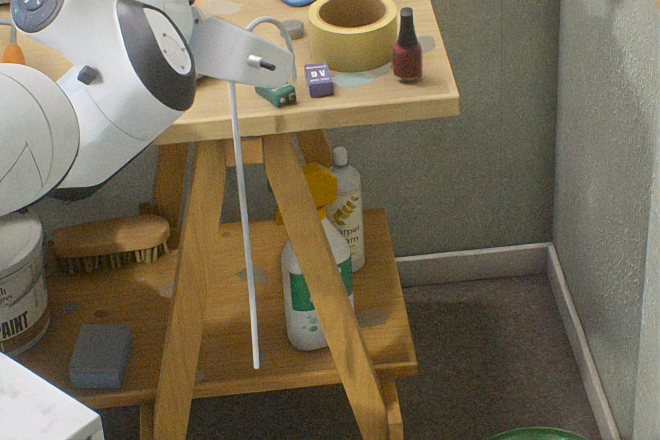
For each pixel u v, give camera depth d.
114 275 2.371
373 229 2.428
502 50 2.558
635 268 2.197
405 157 2.656
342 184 2.257
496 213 2.738
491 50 2.556
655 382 1.719
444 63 1.864
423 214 2.725
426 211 2.722
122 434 2.541
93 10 1.433
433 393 2.579
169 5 1.537
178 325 2.023
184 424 2.118
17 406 1.614
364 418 2.142
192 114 1.804
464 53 2.554
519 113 2.628
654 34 1.977
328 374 2.179
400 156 2.654
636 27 2.062
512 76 2.587
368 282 2.327
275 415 2.557
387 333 2.235
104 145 1.456
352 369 2.092
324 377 2.181
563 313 2.684
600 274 2.424
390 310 2.274
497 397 2.564
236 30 1.575
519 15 2.525
